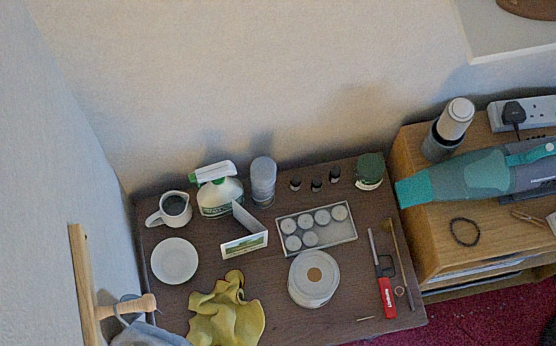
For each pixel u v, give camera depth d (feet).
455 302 7.917
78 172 4.104
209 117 5.192
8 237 2.480
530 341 7.810
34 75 3.426
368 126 6.006
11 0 3.248
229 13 3.991
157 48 4.173
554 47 3.563
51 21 3.713
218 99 4.952
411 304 5.895
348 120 5.793
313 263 5.630
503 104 5.811
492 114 5.795
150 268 5.976
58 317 2.967
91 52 4.065
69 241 3.483
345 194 6.192
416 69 5.171
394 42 4.717
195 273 5.971
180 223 5.913
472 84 5.640
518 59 5.382
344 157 6.597
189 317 5.866
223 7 3.924
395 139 6.091
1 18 2.994
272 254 6.029
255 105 5.166
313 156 6.400
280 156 6.227
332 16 4.250
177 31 4.050
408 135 5.831
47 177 3.275
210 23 4.045
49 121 3.567
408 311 5.913
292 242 6.006
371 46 4.702
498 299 7.935
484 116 5.892
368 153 5.967
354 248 6.057
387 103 5.637
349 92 5.297
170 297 5.910
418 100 5.712
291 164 6.474
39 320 2.667
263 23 4.162
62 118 3.935
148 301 3.409
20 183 2.780
